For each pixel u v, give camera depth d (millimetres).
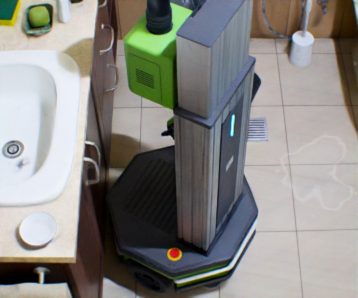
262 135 2944
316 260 2611
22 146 2021
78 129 1909
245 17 1725
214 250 2368
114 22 3114
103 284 2571
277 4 3087
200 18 1624
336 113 3007
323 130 2956
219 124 1848
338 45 3235
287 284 2558
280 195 2778
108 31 2758
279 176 2829
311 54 3137
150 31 1786
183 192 2118
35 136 2041
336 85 3097
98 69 2432
